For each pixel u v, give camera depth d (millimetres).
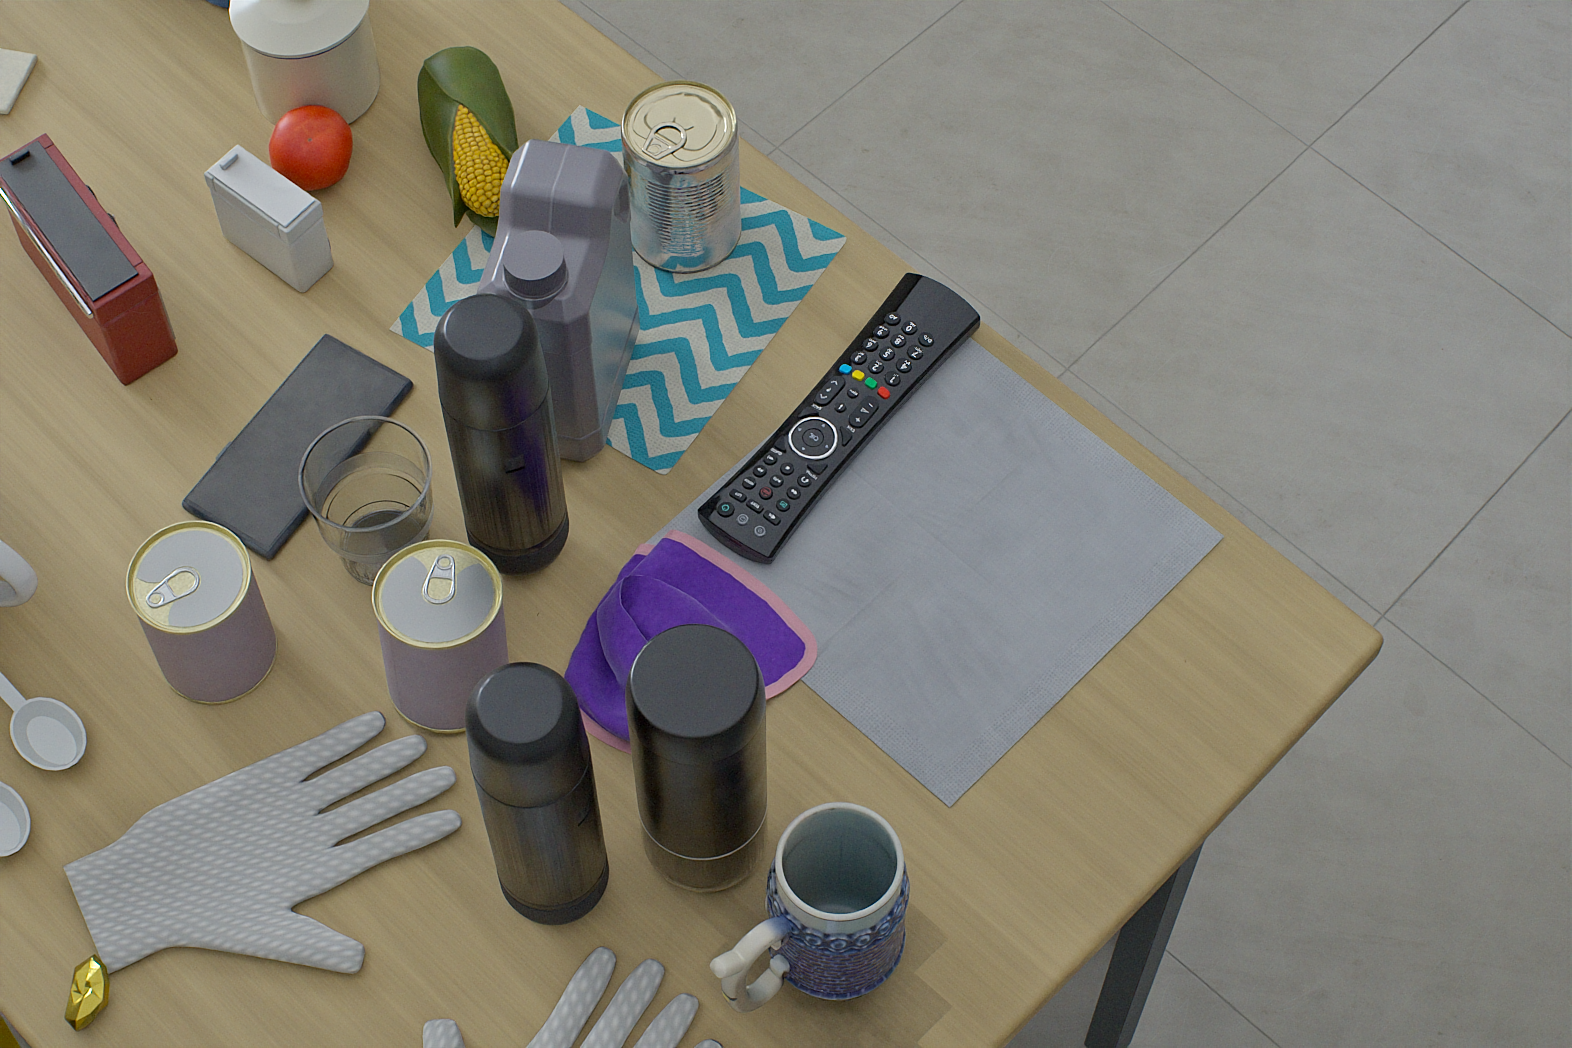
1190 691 1524
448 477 1607
